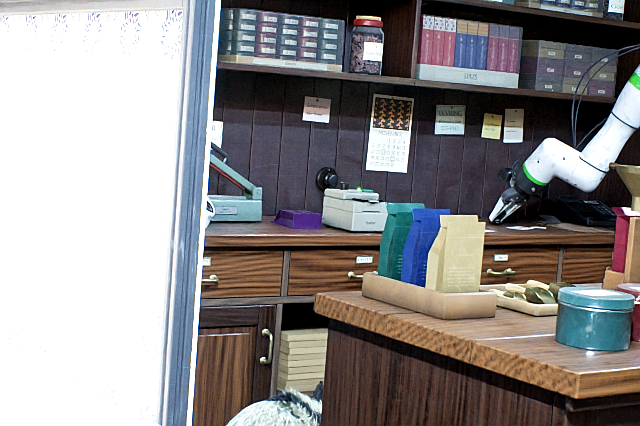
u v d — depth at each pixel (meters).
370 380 2.229
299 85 3.916
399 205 2.323
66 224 1.889
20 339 2.050
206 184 1.527
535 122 4.513
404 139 4.178
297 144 3.939
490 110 4.384
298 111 3.926
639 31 4.521
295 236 3.455
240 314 3.414
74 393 1.775
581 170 3.951
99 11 1.770
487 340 1.986
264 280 3.445
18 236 2.062
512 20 4.390
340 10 3.969
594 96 4.333
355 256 3.613
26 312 2.028
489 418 1.972
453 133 4.297
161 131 1.622
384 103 4.112
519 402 1.917
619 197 4.593
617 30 4.562
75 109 1.865
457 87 3.975
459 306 2.159
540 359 1.866
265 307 3.457
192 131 1.507
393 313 2.172
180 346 1.542
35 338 1.992
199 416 3.383
